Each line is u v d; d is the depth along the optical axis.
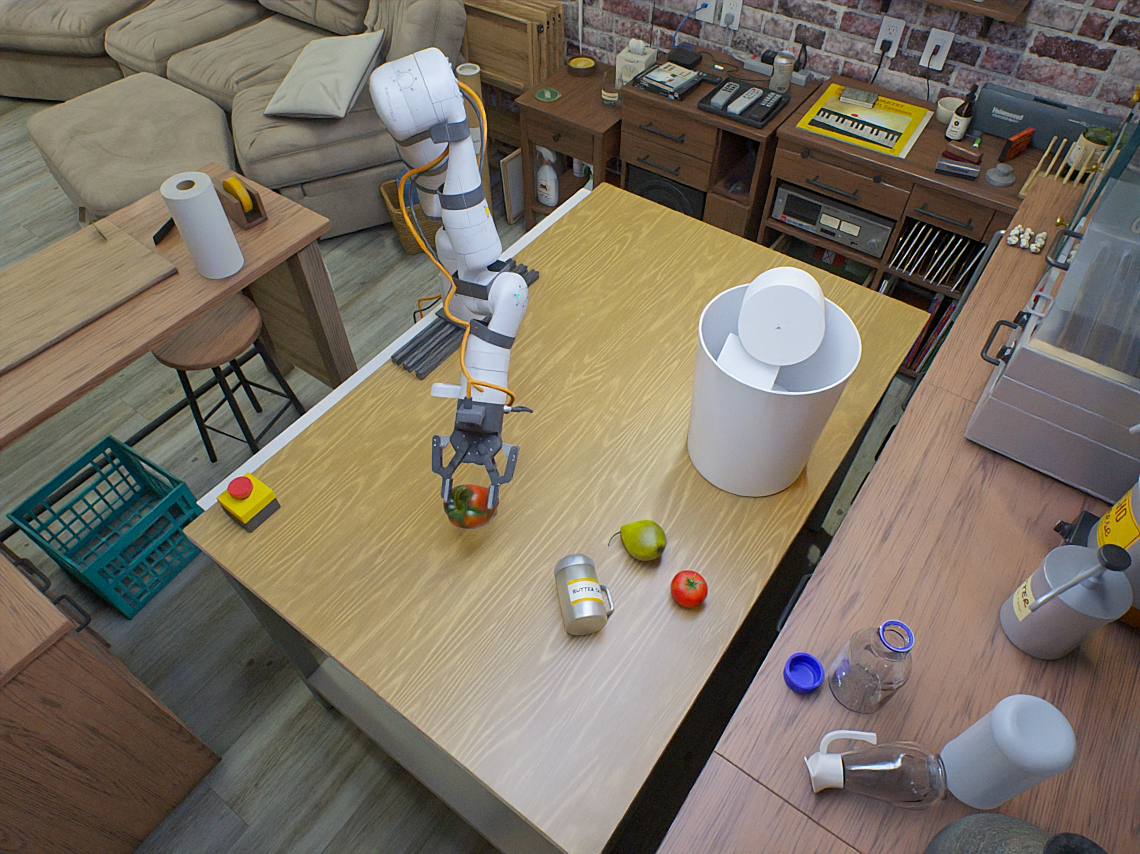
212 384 2.497
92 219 2.812
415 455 1.413
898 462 1.356
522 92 3.224
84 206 2.872
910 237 2.366
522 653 1.167
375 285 3.059
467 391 1.099
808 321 1.161
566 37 3.132
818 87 2.566
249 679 2.031
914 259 2.444
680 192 2.732
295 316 2.333
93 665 1.400
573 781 1.049
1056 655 1.106
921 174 2.165
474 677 1.144
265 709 1.980
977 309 1.611
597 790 1.041
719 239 1.821
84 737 1.466
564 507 1.337
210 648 2.087
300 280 2.099
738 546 1.284
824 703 1.084
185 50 3.531
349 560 1.273
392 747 1.694
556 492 1.357
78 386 1.641
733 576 1.248
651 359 1.567
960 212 2.163
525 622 1.199
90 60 3.746
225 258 1.838
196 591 2.198
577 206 1.912
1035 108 2.177
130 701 1.527
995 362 1.405
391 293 3.027
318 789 1.855
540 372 1.546
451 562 1.269
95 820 1.605
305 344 2.430
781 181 2.529
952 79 2.372
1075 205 1.802
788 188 2.501
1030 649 1.116
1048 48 2.169
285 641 1.645
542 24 2.943
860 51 2.477
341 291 3.037
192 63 3.328
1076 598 1.020
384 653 1.169
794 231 2.560
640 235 1.834
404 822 1.807
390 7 2.824
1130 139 1.351
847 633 1.151
